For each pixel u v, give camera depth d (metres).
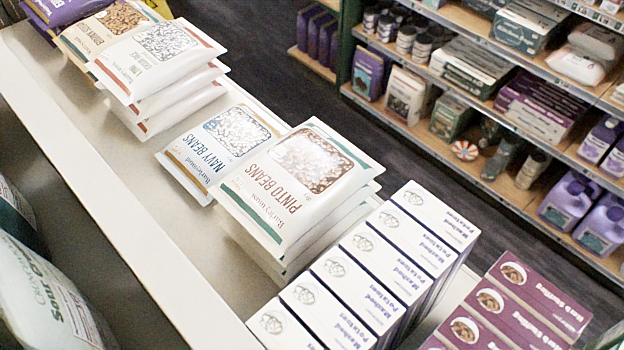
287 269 0.609
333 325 0.407
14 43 0.964
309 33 2.705
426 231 0.466
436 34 2.193
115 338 0.526
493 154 2.353
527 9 1.799
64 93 0.864
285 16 3.353
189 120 0.817
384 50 2.326
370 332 0.415
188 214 0.694
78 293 0.488
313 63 2.814
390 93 2.410
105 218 0.471
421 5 2.011
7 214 0.546
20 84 0.601
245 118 0.760
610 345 0.427
